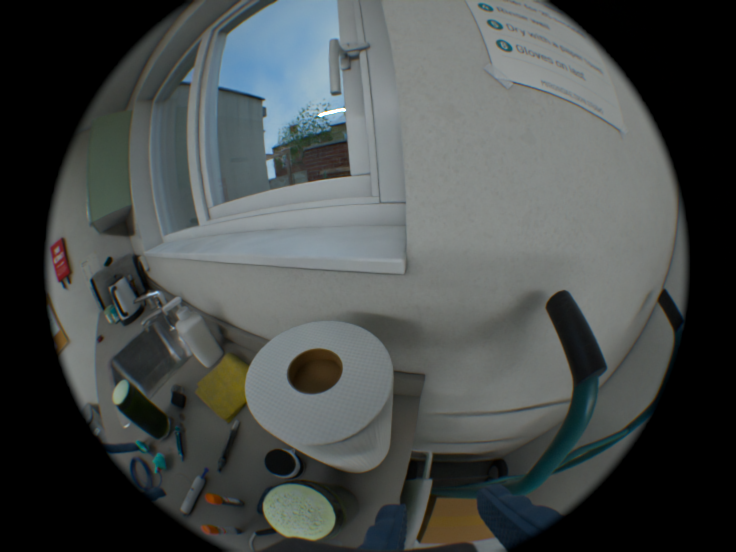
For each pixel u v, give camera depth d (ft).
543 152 0.349
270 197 1.236
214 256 0.889
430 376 0.885
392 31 0.289
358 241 0.792
